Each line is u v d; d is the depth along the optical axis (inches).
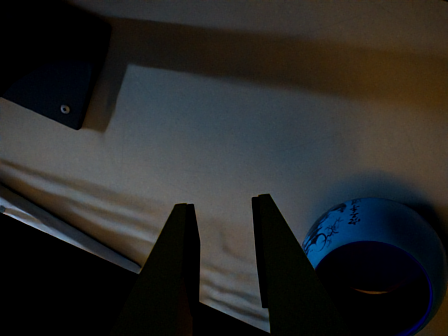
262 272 7.71
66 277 16.79
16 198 25.32
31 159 25.04
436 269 20.99
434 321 24.14
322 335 6.44
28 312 15.43
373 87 21.71
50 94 23.63
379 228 20.88
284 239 7.83
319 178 23.12
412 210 21.89
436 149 22.01
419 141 22.02
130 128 23.84
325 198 23.33
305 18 21.38
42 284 16.31
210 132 23.32
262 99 22.56
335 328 6.50
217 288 25.40
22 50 20.51
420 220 21.56
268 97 22.49
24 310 15.44
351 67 21.63
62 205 25.47
